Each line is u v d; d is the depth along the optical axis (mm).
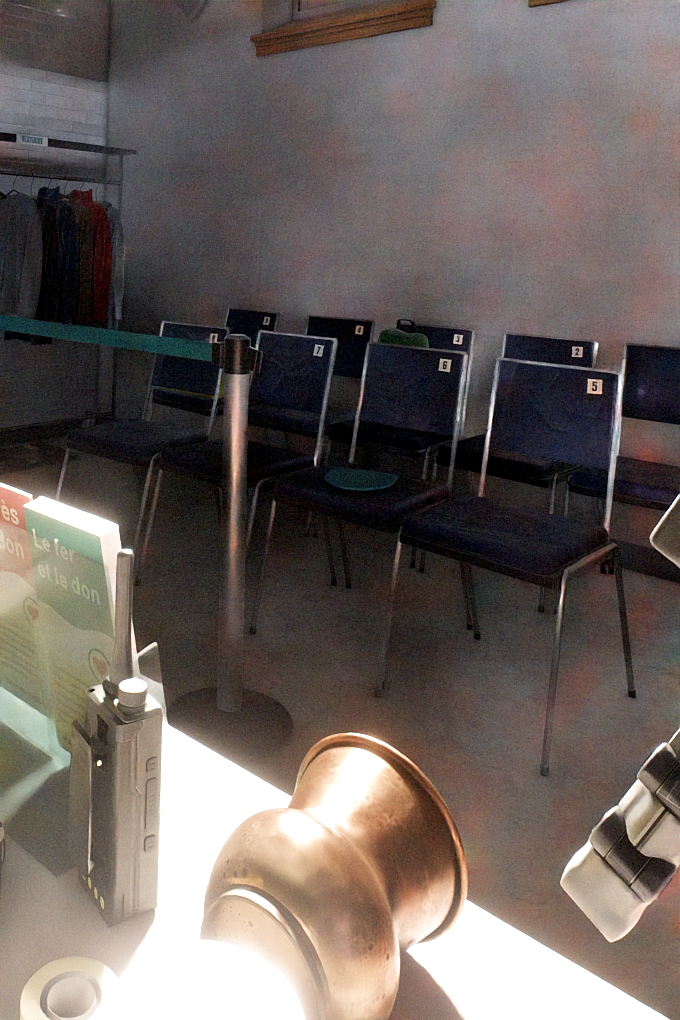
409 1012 496
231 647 2122
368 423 3631
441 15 3990
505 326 3685
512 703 2277
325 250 4368
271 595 2949
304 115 4515
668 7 3311
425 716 2202
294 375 3241
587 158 3489
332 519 3805
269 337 3383
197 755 742
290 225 4535
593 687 2373
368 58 4257
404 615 2814
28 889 583
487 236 3767
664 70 3307
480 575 3183
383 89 4186
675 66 3281
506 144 3732
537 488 3548
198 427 4910
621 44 3424
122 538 3486
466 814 1820
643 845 239
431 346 3844
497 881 1628
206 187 4983
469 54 3880
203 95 5047
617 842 243
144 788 563
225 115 4913
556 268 3549
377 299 4136
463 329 3767
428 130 4001
